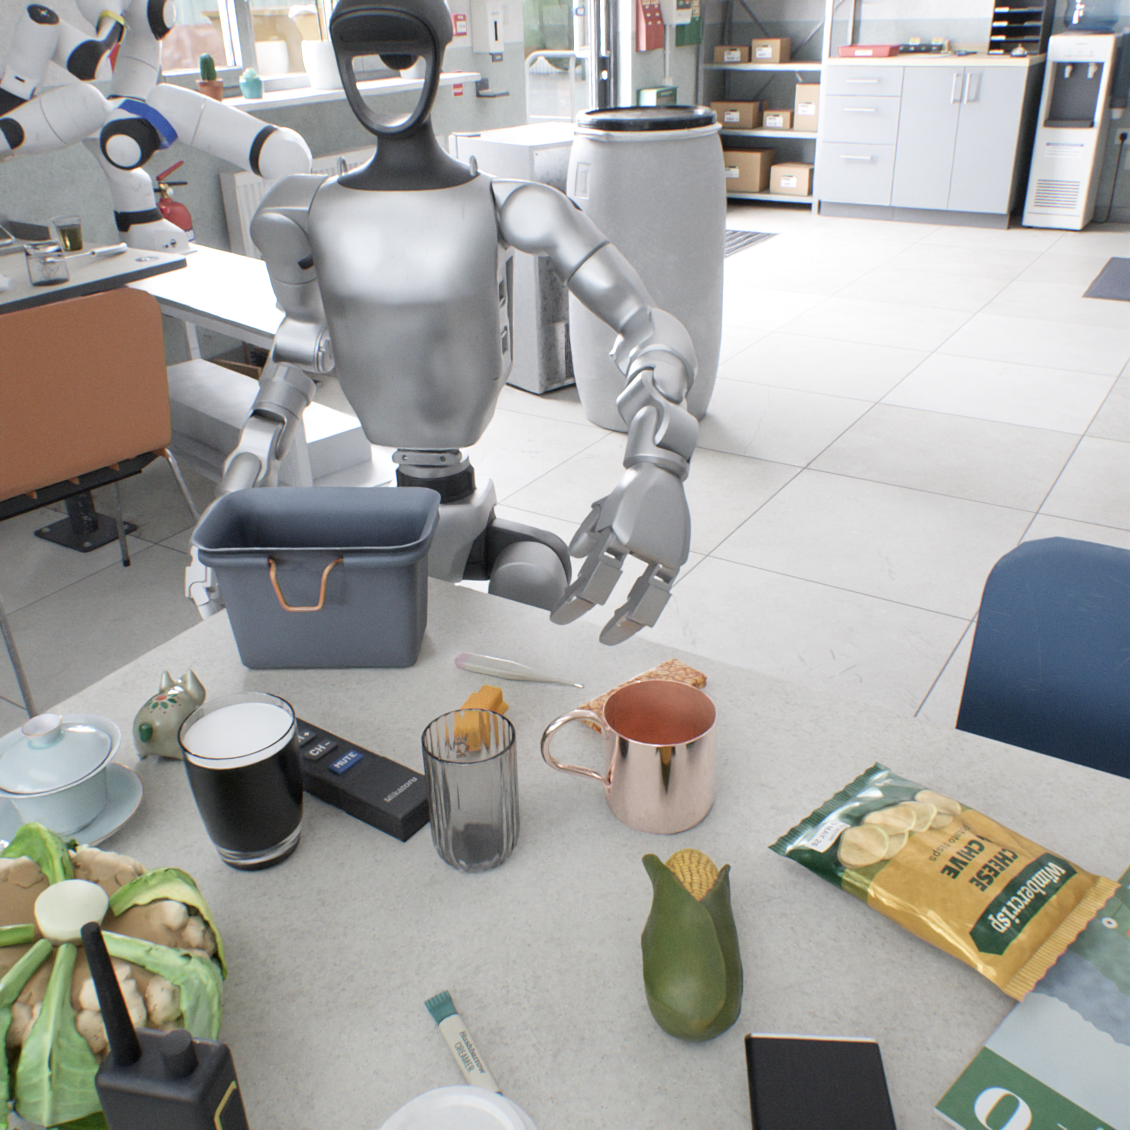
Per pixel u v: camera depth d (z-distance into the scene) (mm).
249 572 980
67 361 2094
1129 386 3880
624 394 1038
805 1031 663
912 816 761
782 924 739
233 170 4115
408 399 1228
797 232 6439
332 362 1384
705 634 2487
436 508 1015
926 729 925
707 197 3303
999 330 4538
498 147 3700
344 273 1170
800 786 865
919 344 4400
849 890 733
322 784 855
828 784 866
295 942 738
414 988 701
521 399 3958
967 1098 615
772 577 2716
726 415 3745
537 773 890
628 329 1153
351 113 4592
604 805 852
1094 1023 656
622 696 851
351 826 840
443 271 1150
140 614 2649
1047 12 6008
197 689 940
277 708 805
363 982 707
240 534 1060
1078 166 6044
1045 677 1101
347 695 998
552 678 999
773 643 2445
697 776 804
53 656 2490
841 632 2477
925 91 6189
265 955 729
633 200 3247
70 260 2748
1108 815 824
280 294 1293
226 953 732
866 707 956
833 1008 677
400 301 1165
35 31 2512
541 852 808
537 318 3838
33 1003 572
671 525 968
